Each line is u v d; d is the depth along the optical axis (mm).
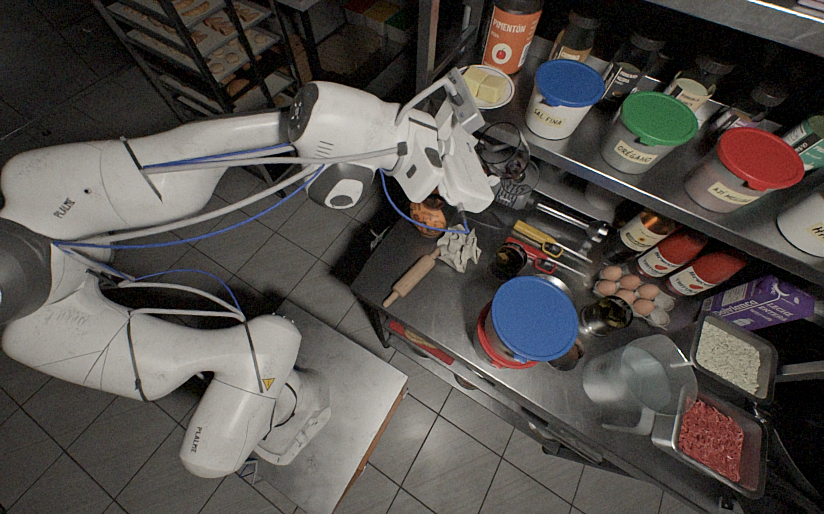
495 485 1437
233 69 1413
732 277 927
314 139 368
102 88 2498
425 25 535
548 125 576
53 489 1381
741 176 468
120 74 2580
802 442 1078
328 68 2306
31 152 356
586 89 538
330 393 846
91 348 409
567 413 759
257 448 779
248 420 490
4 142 2065
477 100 638
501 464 1473
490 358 722
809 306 699
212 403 483
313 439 799
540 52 702
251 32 1542
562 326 603
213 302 1769
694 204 545
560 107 534
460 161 479
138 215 385
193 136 413
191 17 1229
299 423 732
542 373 797
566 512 1401
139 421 1504
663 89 634
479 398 1438
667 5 364
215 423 470
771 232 525
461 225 982
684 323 866
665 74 1339
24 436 1464
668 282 904
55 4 1966
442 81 367
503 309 614
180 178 391
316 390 771
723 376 726
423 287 889
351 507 1386
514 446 1507
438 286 892
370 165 429
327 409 820
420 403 1576
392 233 963
